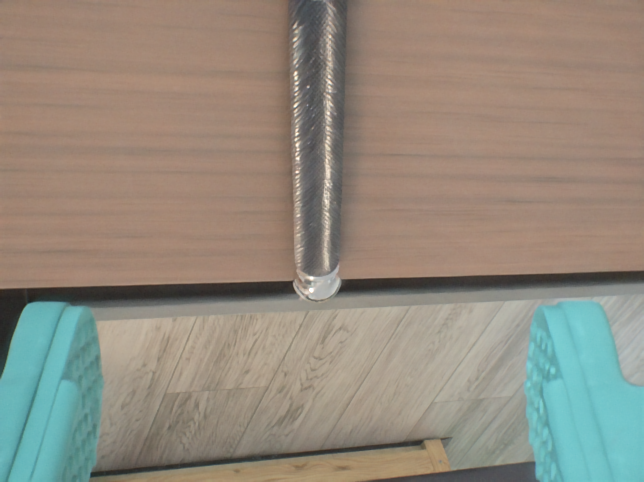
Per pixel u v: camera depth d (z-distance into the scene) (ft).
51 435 0.551
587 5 0.936
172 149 0.932
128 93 0.869
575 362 0.592
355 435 7.217
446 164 1.050
